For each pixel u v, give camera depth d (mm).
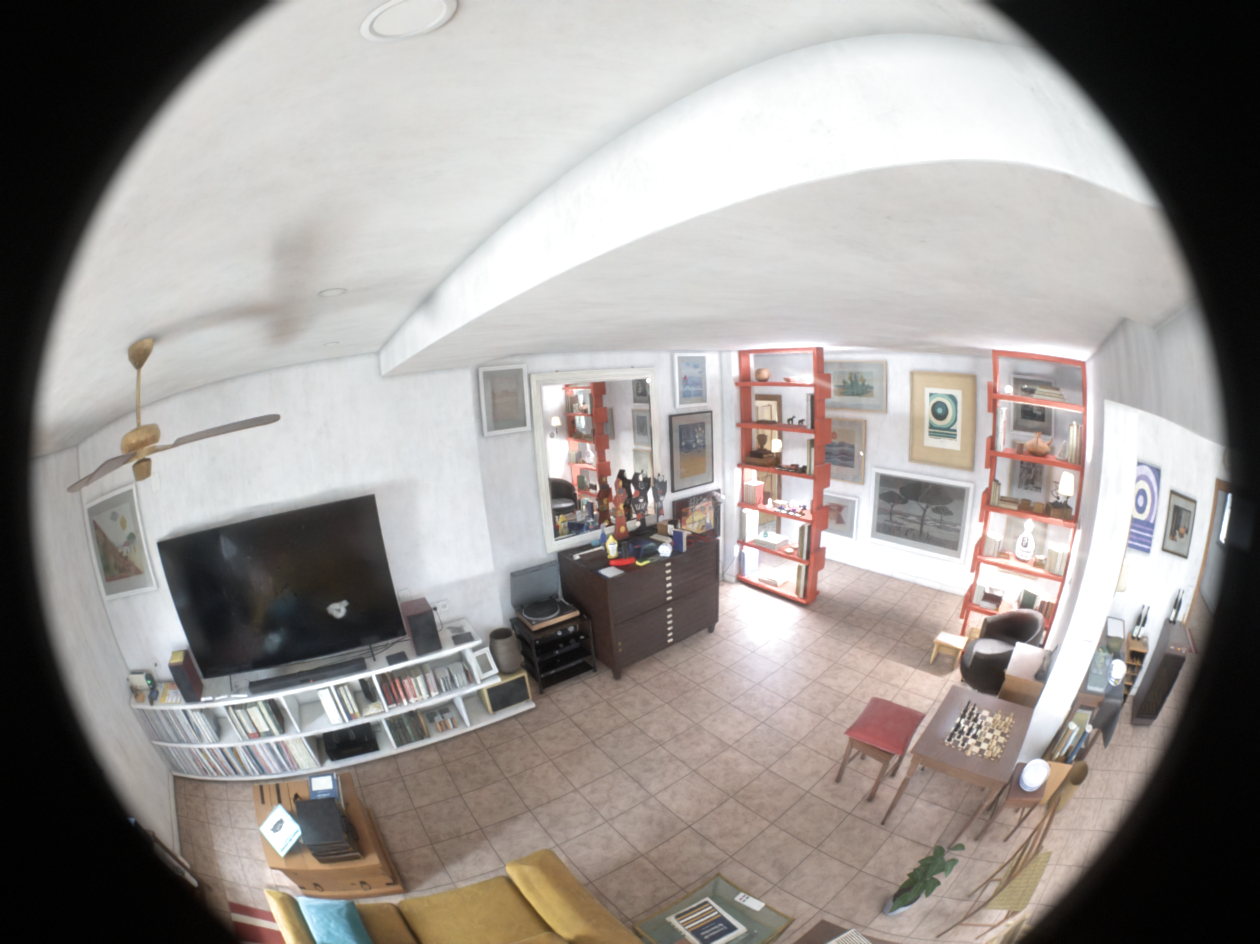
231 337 1105
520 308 954
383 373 2562
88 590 832
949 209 305
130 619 1412
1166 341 172
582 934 1072
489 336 1414
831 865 1604
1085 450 2061
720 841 1963
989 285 560
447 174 534
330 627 2513
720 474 5139
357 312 1362
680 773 2557
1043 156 121
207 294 621
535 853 1544
